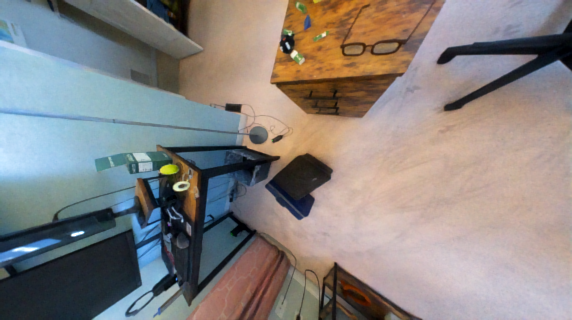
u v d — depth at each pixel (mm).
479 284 580
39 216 517
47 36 1618
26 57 386
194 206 510
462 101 486
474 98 468
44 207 519
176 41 1445
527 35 442
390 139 684
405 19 230
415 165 644
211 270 1064
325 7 297
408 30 230
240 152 1100
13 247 305
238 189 1541
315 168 709
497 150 506
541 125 450
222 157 1240
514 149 485
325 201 940
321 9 302
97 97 518
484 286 573
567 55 356
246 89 1234
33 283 447
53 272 474
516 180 492
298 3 317
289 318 870
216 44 1394
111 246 588
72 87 465
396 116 658
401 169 676
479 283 580
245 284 964
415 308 726
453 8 518
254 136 1210
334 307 696
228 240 1365
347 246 894
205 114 923
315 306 958
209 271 1055
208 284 970
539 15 426
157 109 689
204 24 1466
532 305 510
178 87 2097
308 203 866
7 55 365
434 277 662
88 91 495
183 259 652
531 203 481
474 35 499
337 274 911
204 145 1020
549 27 420
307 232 1067
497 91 488
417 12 221
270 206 1272
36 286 457
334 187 888
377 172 737
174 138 817
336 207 900
